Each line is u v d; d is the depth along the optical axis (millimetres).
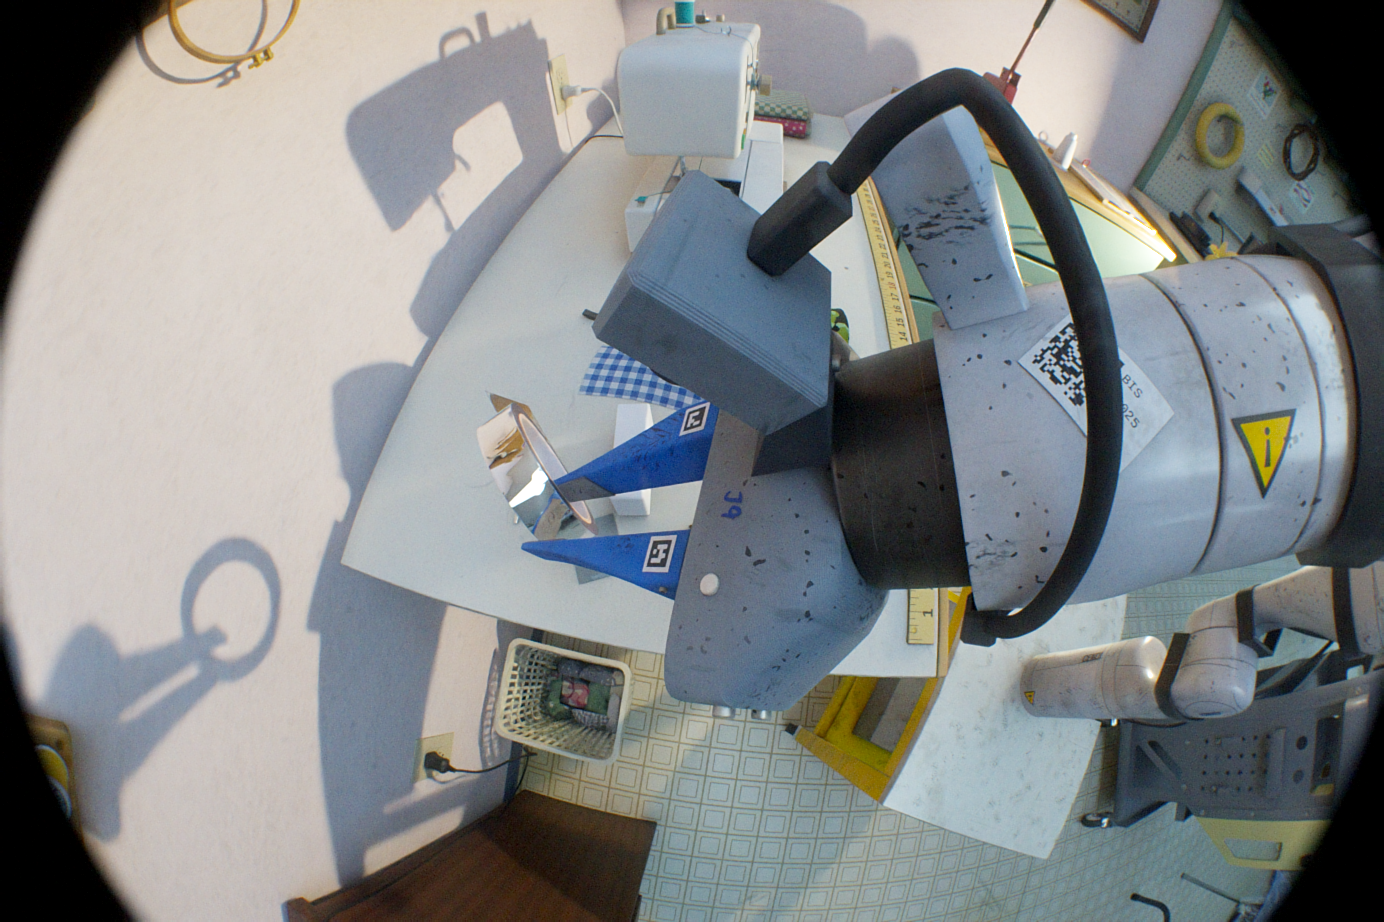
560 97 589
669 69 285
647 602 339
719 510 111
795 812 819
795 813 818
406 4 191
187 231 115
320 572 331
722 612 95
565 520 219
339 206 265
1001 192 661
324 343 304
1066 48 433
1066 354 50
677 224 54
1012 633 68
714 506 113
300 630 295
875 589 100
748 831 800
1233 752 295
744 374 59
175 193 89
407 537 357
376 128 263
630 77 293
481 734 693
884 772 424
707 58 275
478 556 352
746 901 709
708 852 775
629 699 872
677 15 342
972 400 61
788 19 653
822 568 85
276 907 129
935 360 76
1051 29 408
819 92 841
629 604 338
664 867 755
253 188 160
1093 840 639
